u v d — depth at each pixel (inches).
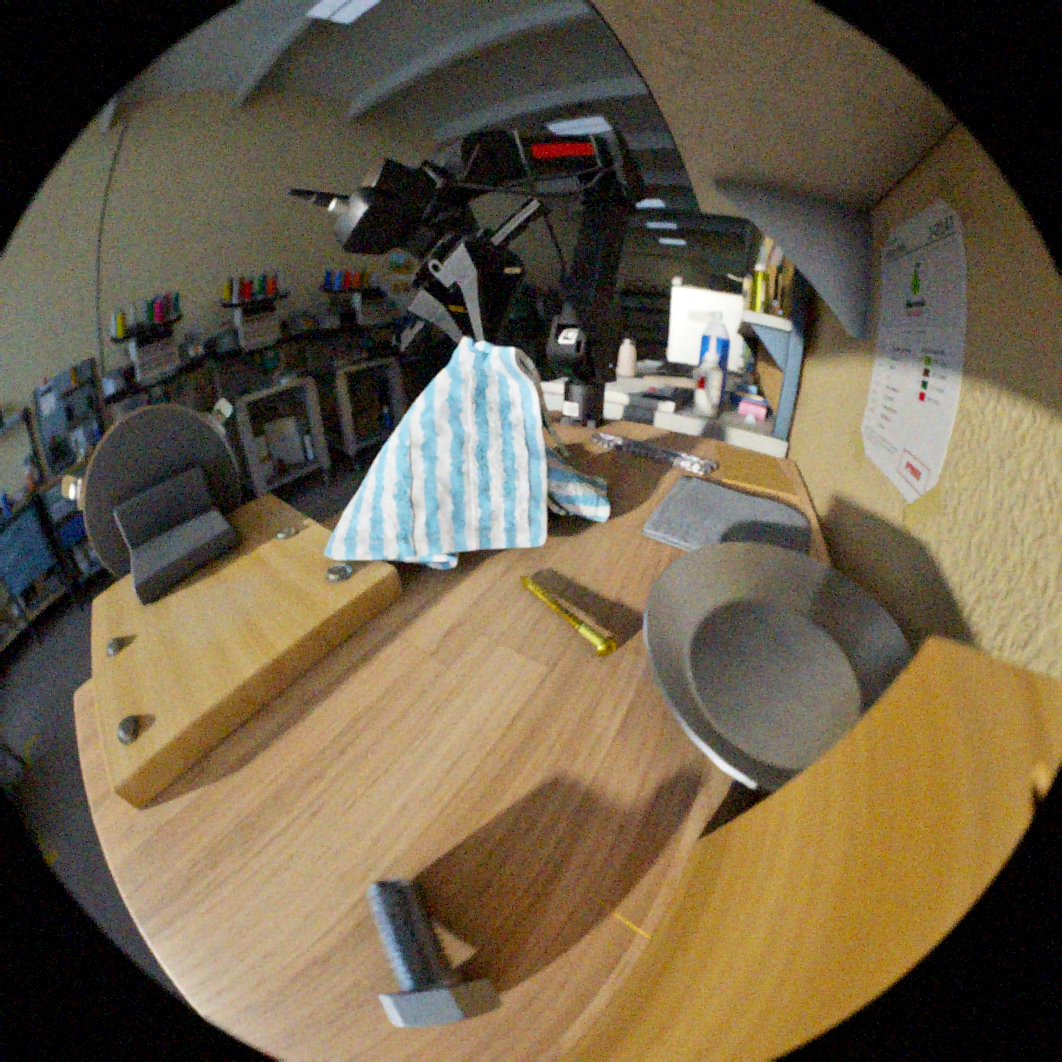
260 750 4.11
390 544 7.47
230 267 68.60
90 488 5.10
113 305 38.51
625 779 4.27
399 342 11.07
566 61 52.85
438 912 2.53
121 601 5.29
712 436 21.98
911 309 4.70
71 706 19.89
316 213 84.35
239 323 57.56
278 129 50.47
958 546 3.26
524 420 8.62
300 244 85.94
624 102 76.88
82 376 36.77
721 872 2.03
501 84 69.07
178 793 2.79
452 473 8.03
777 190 7.49
